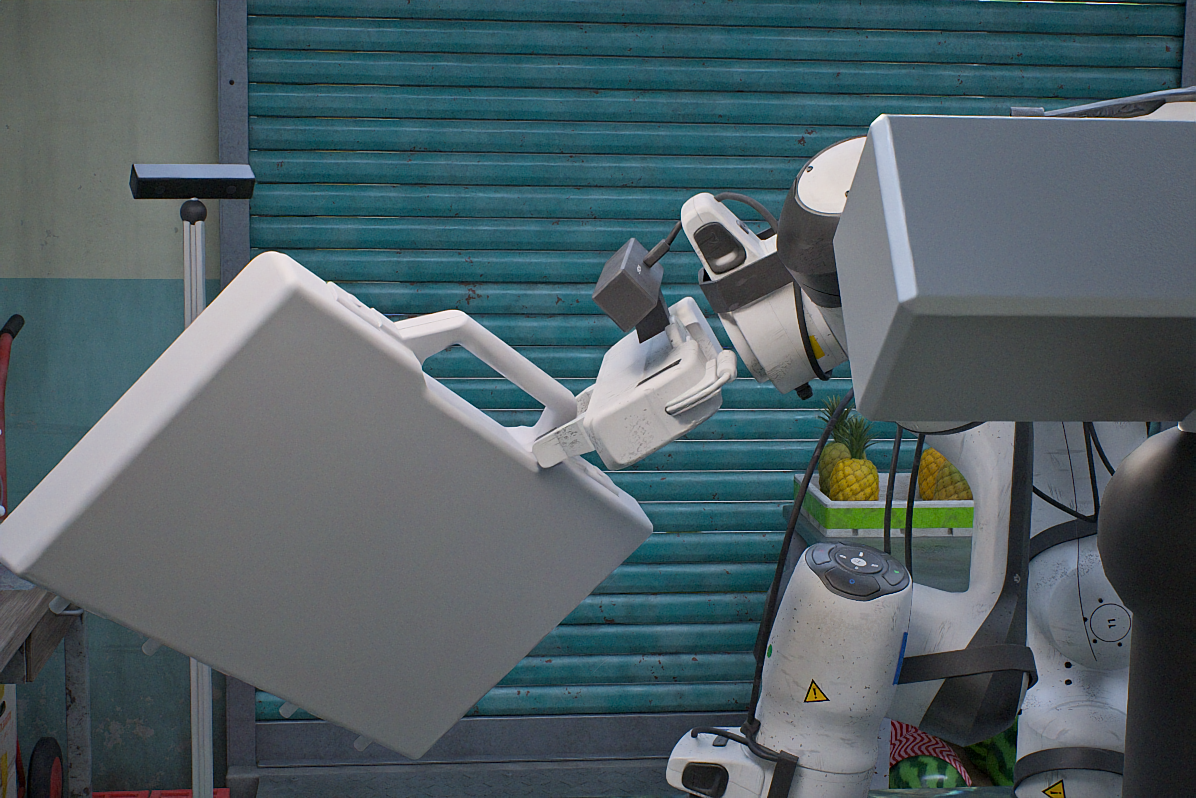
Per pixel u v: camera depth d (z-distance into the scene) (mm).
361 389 1002
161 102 4065
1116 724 1515
